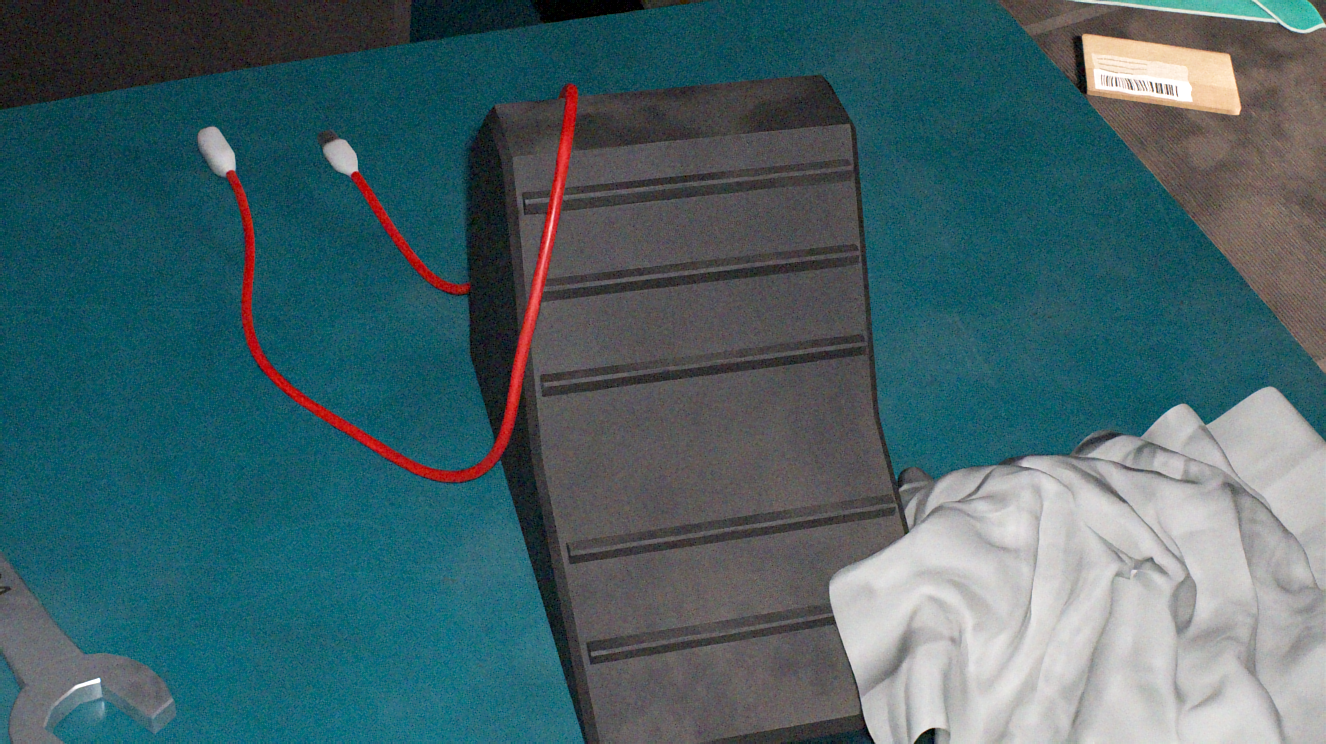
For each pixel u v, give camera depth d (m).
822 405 0.666
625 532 0.640
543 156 0.633
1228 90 1.480
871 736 0.632
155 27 1.344
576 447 0.647
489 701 0.634
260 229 0.806
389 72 0.897
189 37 1.362
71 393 0.727
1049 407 0.756
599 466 0.647
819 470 0.660
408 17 1.440
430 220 0.817
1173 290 0.816
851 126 0.658
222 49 1.381
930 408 0.751
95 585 0.658
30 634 0.629
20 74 1.332
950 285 0.808
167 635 0.644
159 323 0.759
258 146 0.849
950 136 0.888
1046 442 0.741
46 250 0.788
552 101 0.655
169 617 0.650
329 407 0.730
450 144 0.858
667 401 0.653
